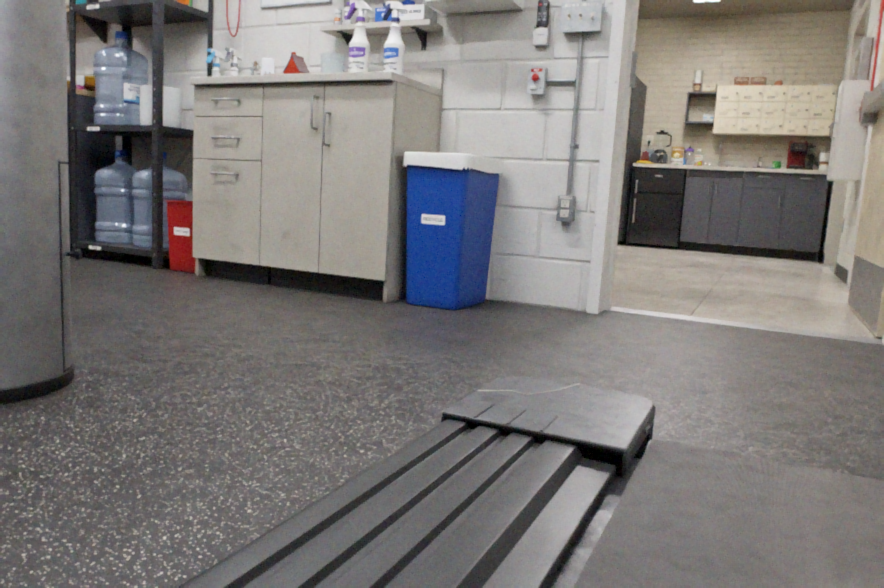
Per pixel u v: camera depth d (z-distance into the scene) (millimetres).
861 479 643
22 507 905
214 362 1699
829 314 3186
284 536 443
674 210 7325
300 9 3262
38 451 1091
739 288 4048
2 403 1298
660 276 4469
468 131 2962
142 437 1180
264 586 386
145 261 3640
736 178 7607
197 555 819
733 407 1576
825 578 462
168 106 3397
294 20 3284
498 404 735
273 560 419
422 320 2428
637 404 765
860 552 501
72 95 3492
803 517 555
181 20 3528
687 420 1460
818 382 1860
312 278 2966
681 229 7363
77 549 813
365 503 510
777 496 594
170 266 3349
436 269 2675
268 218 2946
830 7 6915
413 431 1295
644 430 714
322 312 2466
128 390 1434
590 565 464
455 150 3002
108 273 3117
